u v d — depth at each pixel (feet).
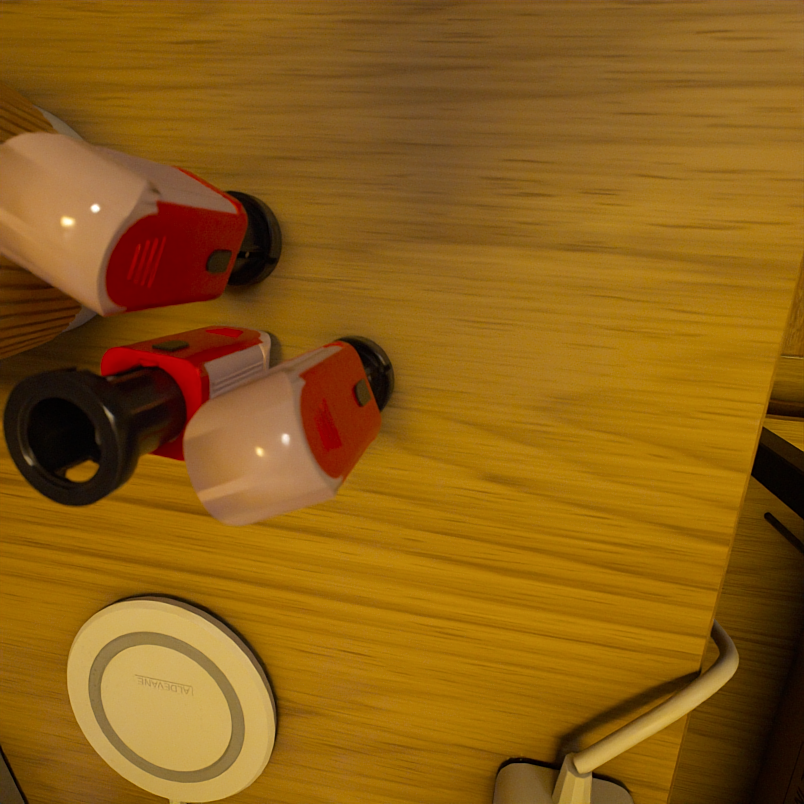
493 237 0.508
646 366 0.513
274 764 0.730
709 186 0.466
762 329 0.487
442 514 0.591
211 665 0.663
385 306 0.543
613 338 0.512
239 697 0.672
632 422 0.529
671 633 0.579
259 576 0.655
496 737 0.654
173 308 0.585
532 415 0.545
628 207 0.481
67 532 0.691
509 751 0.656
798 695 1.447
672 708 0.558
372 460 0.589
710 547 0.547
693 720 1.590
